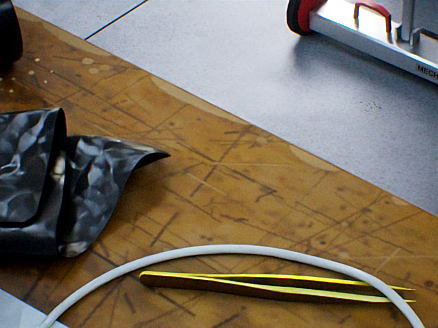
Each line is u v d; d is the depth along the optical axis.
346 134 2.029
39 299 0.598
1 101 0.726
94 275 0.609
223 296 0.593
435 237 0.616
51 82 0.738
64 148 0.658
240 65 2.197
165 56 2.232
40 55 0.761
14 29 0.713
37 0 2.408
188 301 0.592
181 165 0.671
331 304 0.585
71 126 0.703
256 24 2.296
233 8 2.343
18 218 0.611
